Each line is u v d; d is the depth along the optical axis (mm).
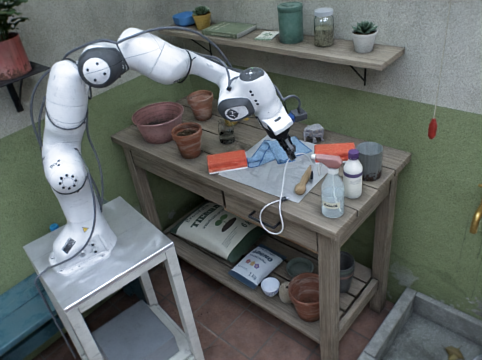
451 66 1418
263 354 1996
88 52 1117
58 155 1246
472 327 1830
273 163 1699
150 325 1805
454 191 1628
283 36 1634
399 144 1687
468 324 1836
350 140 1778
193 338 1734
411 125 1614
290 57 1834
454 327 1897
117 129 2100
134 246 1478
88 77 1128
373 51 1477
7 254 1867
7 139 1727
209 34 1848
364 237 2056
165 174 1955
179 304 1617
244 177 1645
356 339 2004
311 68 1790
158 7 2072
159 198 2442
